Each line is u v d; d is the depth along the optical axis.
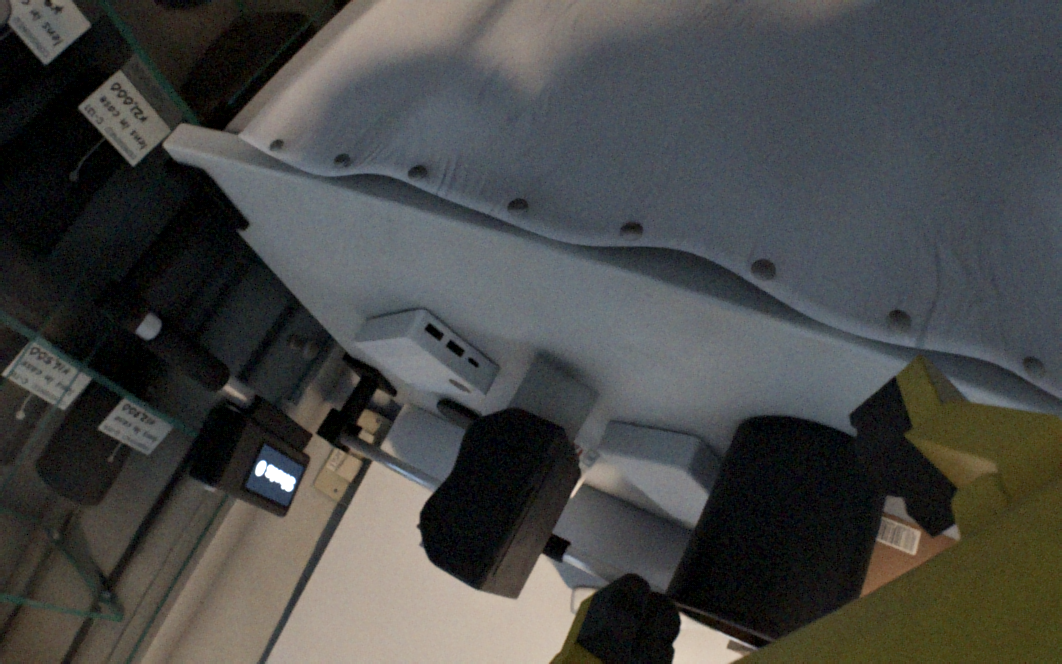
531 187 0.249
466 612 0.555
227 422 0.458
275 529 0.681
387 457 0.571
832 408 0.224
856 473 0.226
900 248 0.197
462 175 0.254
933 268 0.188
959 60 0.251
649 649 0.105
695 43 0.269
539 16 0.289
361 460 0.697
